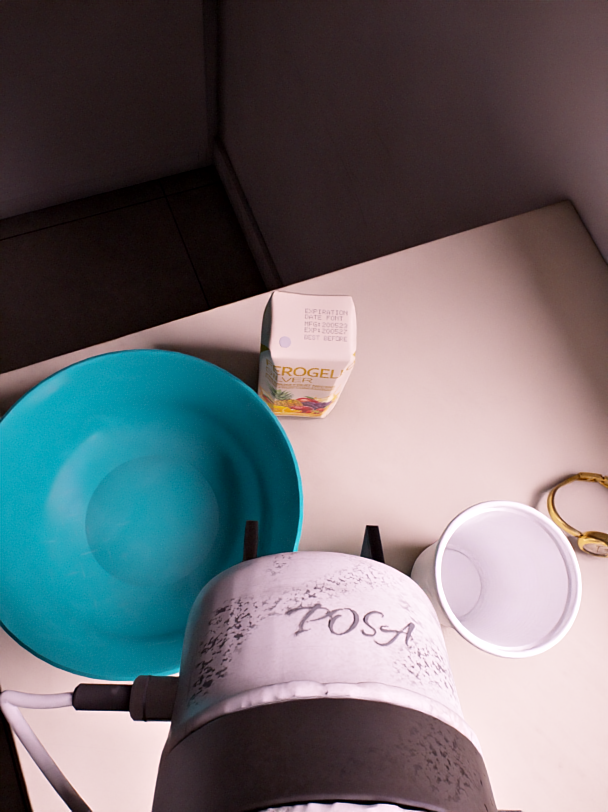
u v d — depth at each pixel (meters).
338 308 0.303
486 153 0.541
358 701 0.129
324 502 0.378
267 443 0.330
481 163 0.552
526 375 0.418
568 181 0.462
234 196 1.411
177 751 0.136
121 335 1.347
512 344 0.423
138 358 0.324
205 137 1.371
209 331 0.402
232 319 0.406
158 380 0.339
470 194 0.583
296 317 0.300
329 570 0.175
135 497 0.359
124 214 1.433
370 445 0.391
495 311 0.429
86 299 1.362
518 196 0.520
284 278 1.298
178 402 0.353
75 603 0.325
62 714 0.330
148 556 0.351
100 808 0.319
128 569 0.348
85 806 0.159
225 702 0.135
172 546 0.354
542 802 0.343
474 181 0.570
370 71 0.681
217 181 1.486
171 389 0.344
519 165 0.506
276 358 0.295
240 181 1.373
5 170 1.242
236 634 0.161
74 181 1.342
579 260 0.449
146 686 0.164
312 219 1.016
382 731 0.125
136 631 0.322
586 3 0.397
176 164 1.449
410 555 0.374
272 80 0.976
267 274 1.364
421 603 0.180
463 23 0.513
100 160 1.315
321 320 0.301
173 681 0.166
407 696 0.134
